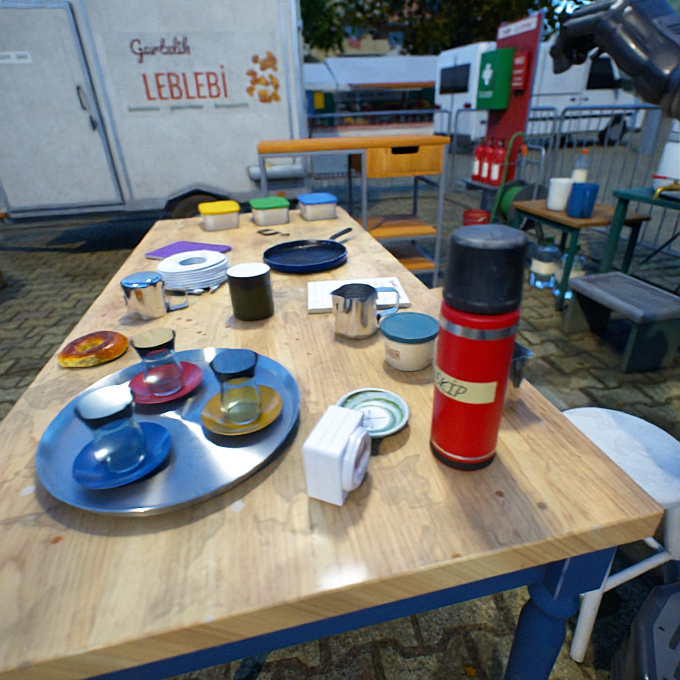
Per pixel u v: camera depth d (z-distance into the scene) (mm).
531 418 551
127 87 3196
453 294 394
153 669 424
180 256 1054
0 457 522
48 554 403
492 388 421
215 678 957
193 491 459
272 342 759
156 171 3490
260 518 430
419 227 2597
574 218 2383
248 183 3682
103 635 338
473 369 410
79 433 551
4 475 495
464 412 436
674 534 953
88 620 348
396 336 627
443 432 465
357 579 371
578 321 2280
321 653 995
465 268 375
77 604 360
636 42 370
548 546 403
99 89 3166
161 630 340
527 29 3114
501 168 3469
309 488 441
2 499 464
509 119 3462
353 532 412
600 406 1752
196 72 3245
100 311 909
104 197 3474
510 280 371
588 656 968
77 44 3002
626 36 372
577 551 419
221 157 3546
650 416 1689
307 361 697
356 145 2229
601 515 419
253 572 380
